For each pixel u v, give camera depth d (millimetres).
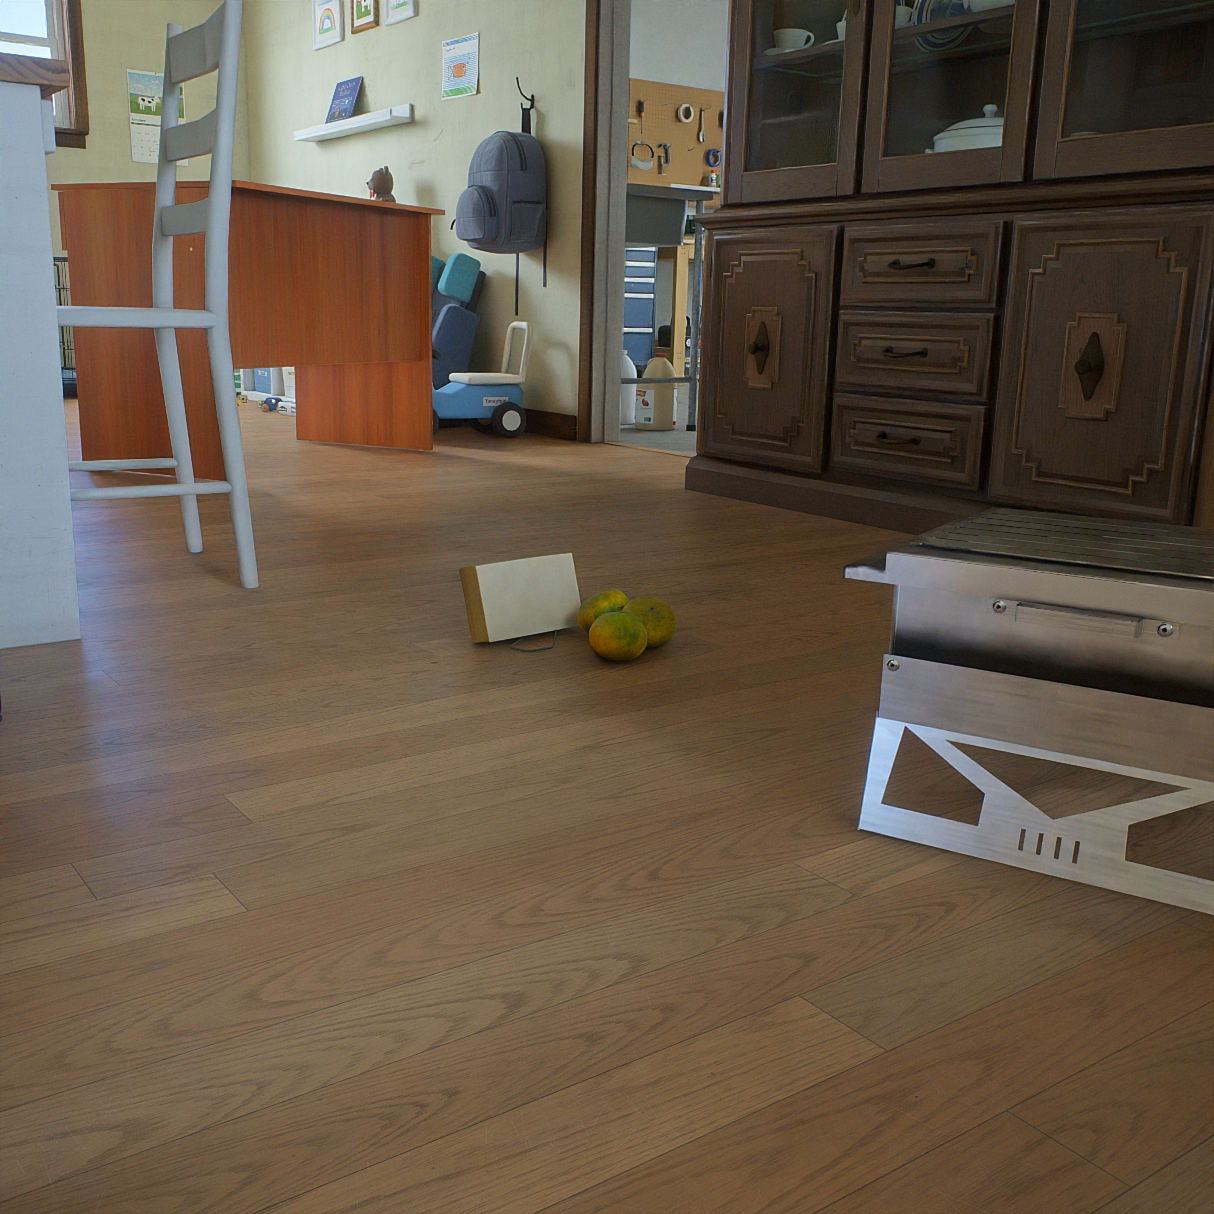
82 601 2016
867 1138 750
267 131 6539
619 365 4530
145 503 2982
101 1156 720
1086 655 1079
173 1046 826
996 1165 729
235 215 3262
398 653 1759
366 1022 858
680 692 1610
